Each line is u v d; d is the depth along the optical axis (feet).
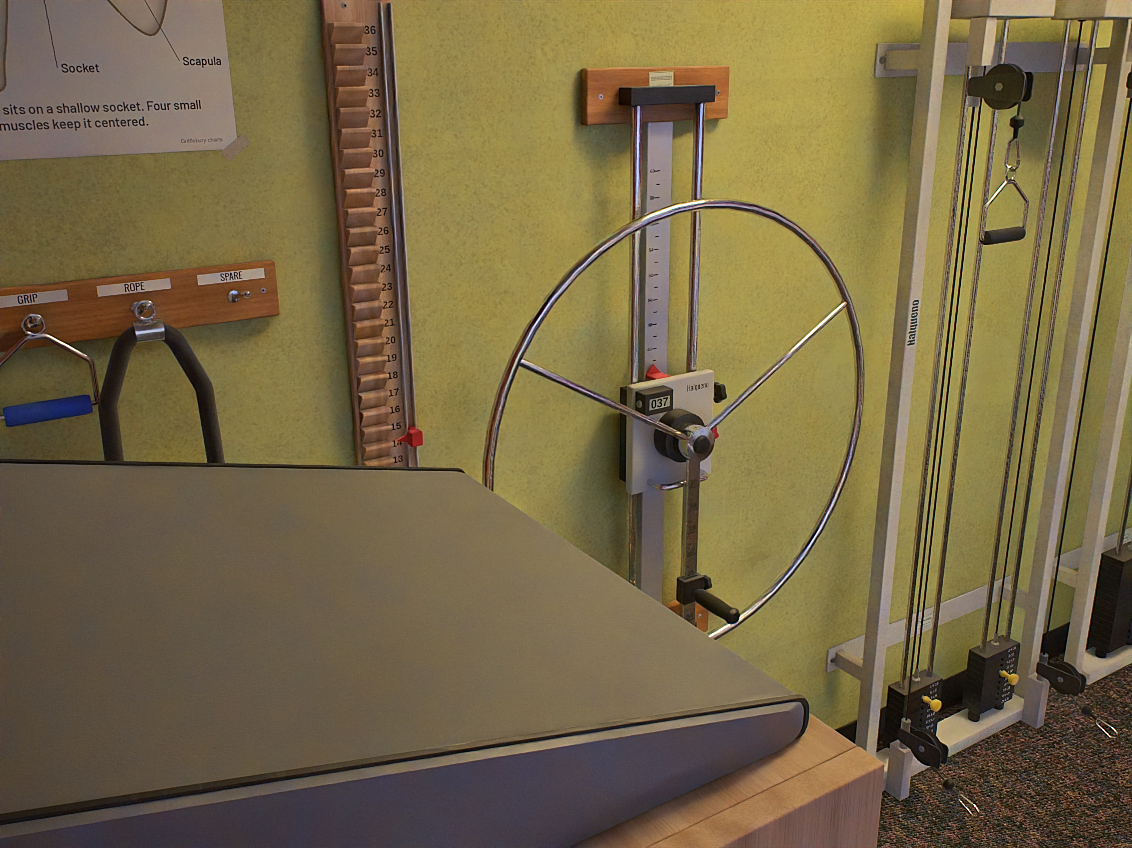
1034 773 9.308
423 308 6.109
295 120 5.432
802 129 7.310
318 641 1.660
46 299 4.967
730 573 8.123
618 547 7.426
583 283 6.666
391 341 5.996
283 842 1.287
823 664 9.060
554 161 6.318
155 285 5.213
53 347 5.102
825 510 7.755
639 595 2.137
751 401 7.749
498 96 6.009
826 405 8.202
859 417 7.641
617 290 6.824
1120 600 10.539
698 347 7.330
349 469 2.637
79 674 1.429
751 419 7.799
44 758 1.231
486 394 6.497
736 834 1.591
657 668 1.802
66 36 4.783
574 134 6.343
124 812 1.170
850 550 8.843
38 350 5.070
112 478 2.233
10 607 1.580
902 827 8.673
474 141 6.003
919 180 7.438
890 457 8.124
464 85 5.880
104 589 1.700
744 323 7.504
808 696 9.066
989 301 8.955
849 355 8.191
